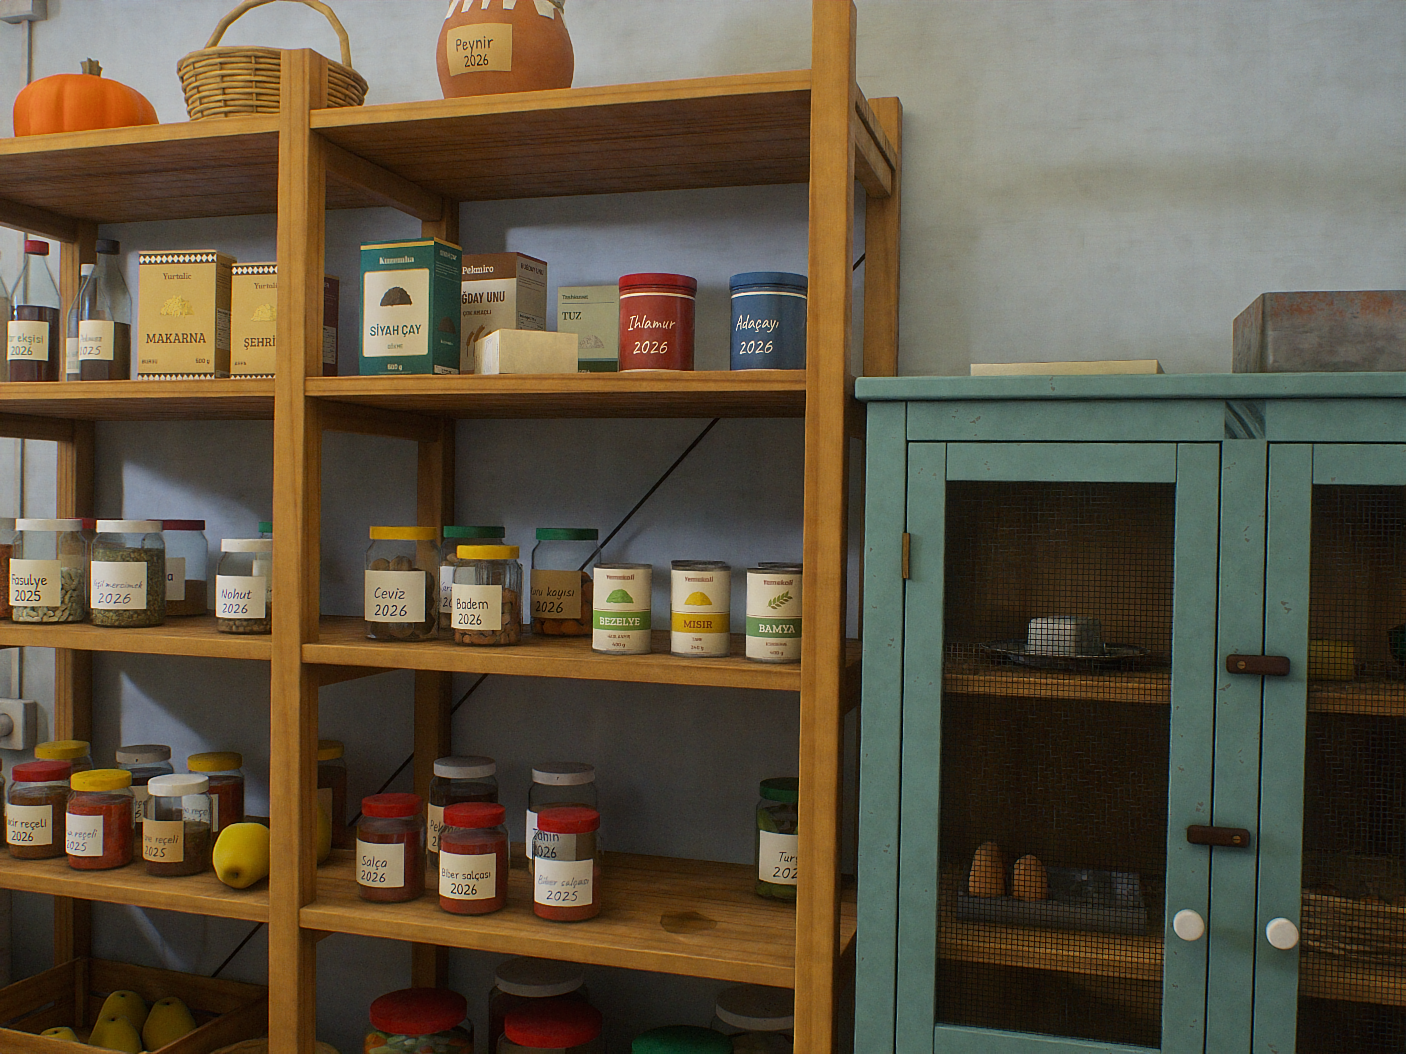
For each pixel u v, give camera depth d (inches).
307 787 66.76
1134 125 70.55
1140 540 69.75
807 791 58.61
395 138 67.30
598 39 79.25
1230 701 53.69
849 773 75.28
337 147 68.74
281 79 66.04
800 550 76.02
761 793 69.97
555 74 69.21
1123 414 54.80
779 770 76.47
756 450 76.69
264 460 86.18
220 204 82.71
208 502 87.42
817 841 58.49
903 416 57.42
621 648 63.82
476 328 74.19
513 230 80.93
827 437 58.23
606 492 79.34
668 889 70.94
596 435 79.48
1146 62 70.35
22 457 91.59
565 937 62.65
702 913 66.79
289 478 66.06
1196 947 54.12
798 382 58.70
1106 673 59.42
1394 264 66.97
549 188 77.45
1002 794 71.90
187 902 68.17
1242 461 53.49
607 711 79.49
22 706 90.38
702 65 77.38
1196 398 54.01
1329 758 67.17
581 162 71.50
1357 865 63.46
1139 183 70.50
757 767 76.85
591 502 79.62
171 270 72.28
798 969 58.78
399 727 83.53
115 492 89.54
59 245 90.81
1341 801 67.02
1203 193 69.58
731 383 59.58
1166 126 70.08
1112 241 70.92
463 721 82.24
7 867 72.36
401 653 64.46
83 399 70.28
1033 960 56.47
